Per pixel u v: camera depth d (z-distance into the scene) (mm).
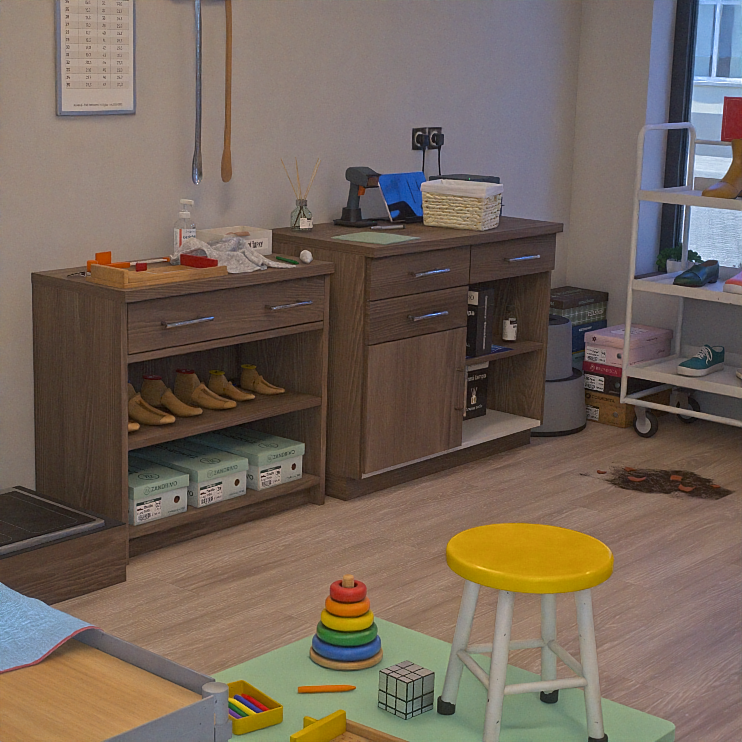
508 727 2133
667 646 3616
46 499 4072
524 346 5208
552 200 5967
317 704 2187
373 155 5112
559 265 6081
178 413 4258
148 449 4432
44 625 1533
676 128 5489
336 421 4637
